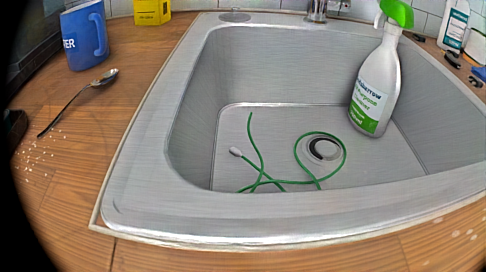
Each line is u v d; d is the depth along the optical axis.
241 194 0.149
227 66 0.479
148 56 0.313
